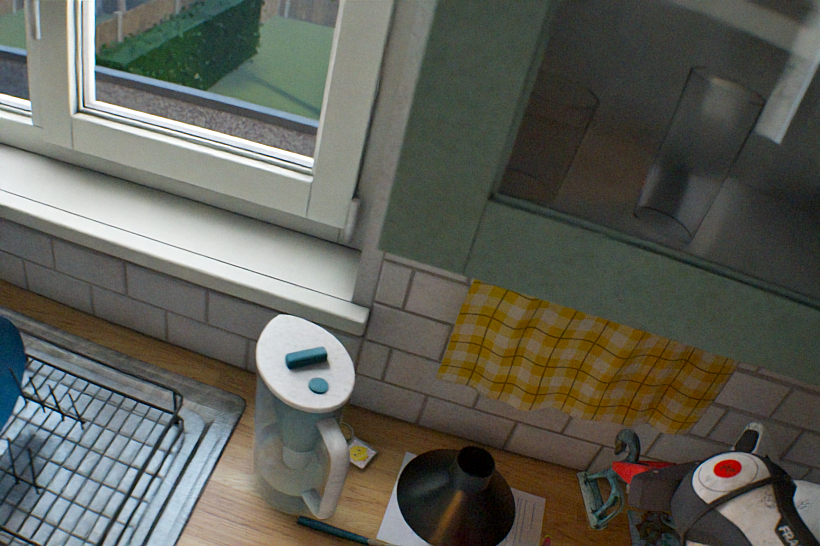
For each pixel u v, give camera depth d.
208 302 0.982
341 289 0.938
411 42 0.691
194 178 0.985
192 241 0.953
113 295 1.022
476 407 0.983
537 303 0.760
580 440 0.981
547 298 0.434
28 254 1.017
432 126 0.381
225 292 0.919
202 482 0.864
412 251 0.436
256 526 0.834
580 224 0.401
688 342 0.428
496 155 0.383
